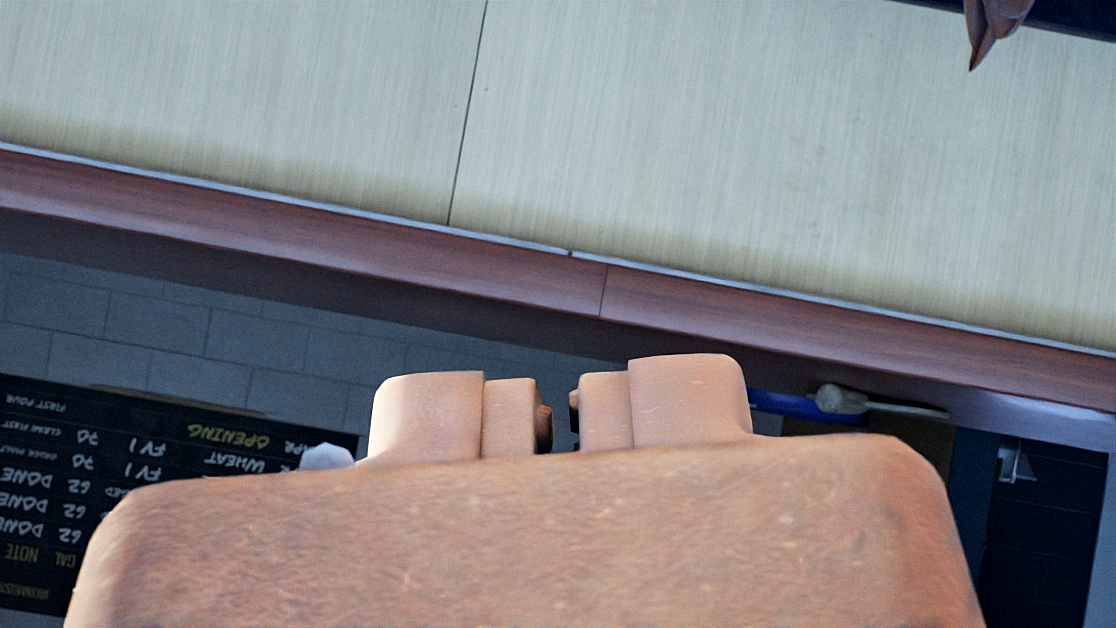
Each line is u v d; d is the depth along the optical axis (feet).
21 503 31.313
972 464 25.668
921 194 7.593
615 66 7.456
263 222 6.917
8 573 31.262
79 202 6.840
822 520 0.270
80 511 31.424
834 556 0.263
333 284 7.606
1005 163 7.638
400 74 7.353
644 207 7.456
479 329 8.743
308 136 7.305
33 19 7.191
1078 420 7.925
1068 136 7.672
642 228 7.453
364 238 6.959
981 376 7.229
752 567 0.262
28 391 31.369
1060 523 33.509
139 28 7.238
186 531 0.279
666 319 7.088
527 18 7.418
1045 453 33.506
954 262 7.603
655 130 7.469
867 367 7.180
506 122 7.398
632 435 0.477
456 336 32.303
